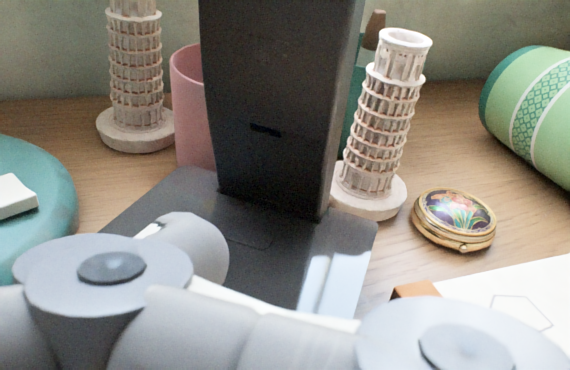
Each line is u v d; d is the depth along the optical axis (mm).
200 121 251
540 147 317
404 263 253
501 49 509
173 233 83
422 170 336
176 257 51
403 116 254
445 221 264
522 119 328
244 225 196
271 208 212
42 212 215
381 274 243
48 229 210
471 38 483
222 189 214
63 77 351
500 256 268
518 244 280
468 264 259
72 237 78
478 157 363
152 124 307
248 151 186
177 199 206
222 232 189
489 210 281
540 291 226
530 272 236
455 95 463
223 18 146
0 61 329
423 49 237
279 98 159
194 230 86
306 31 140
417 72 245
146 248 53
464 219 264
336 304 165
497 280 228
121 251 52
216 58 157
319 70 146
